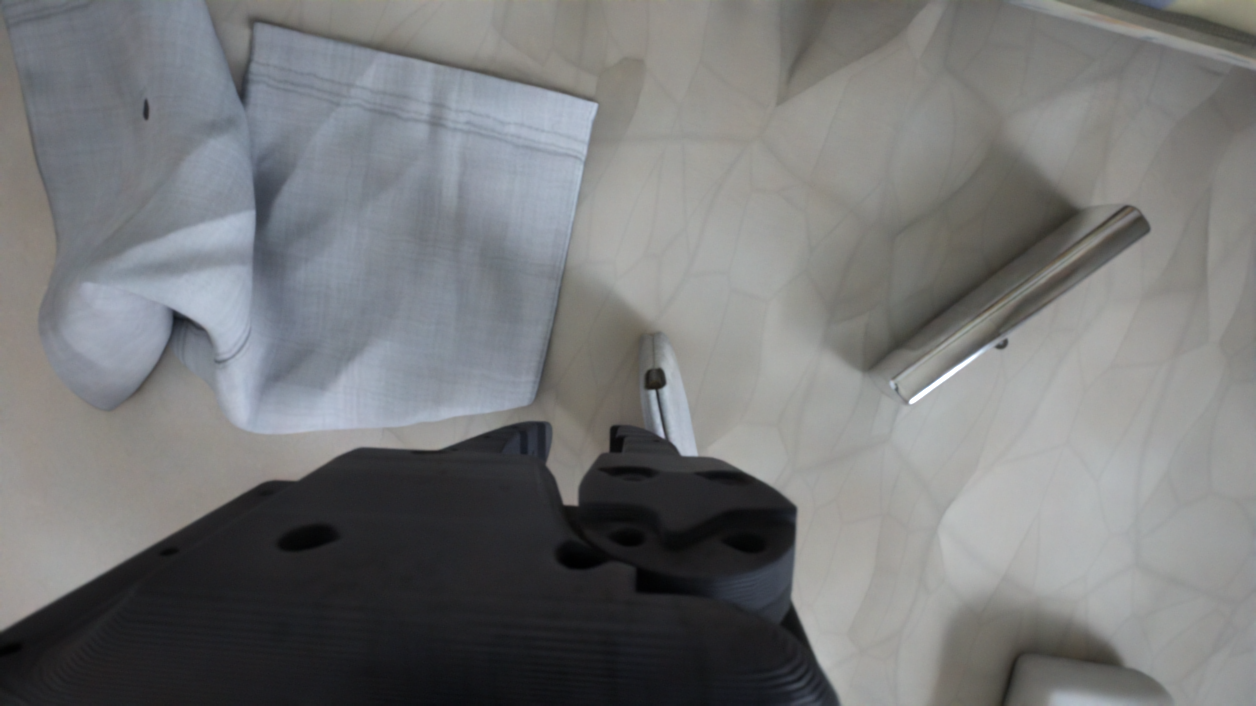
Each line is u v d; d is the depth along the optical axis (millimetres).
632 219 209
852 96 196
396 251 211
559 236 210
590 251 212
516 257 211
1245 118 188
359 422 217
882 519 220
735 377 215
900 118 196
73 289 171
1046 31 189
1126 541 214
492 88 201
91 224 214
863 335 209
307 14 206
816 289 208
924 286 205
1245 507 208
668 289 212
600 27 199
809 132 199
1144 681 208
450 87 202
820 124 199
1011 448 211
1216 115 189
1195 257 196
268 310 217
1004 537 217
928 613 224
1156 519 211
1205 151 190
